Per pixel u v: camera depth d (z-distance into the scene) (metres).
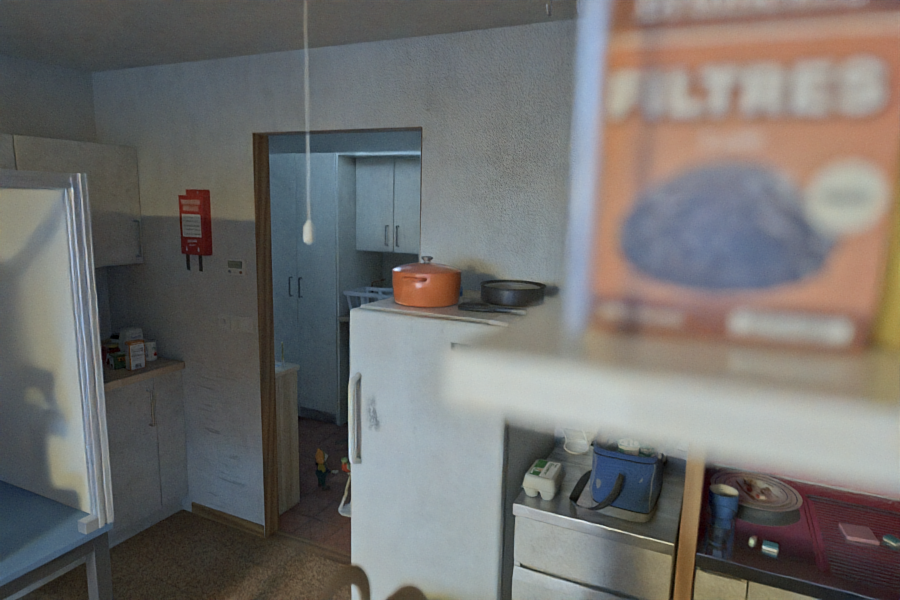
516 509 1.765
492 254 2.327
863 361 0.245
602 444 1.858
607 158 0.279
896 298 0.254
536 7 1.952
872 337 0.269
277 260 4.688
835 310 0.255
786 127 0.251
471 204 2.335
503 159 2.252
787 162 0.253
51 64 3.001
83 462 1.778
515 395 0.236
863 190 0.245
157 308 3.228
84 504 1.807
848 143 0.245
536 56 2.142
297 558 2.942
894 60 0.235
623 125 0.274
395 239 4.478
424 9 2.001
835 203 0.249
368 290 4.869
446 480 1.823
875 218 0.245
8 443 1.942
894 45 0.234
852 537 1.630
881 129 0.240
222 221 2.927
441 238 2.414
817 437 0.192
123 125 3.139
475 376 0.243
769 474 1.998
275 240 4.668
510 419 1.772
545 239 2.225
